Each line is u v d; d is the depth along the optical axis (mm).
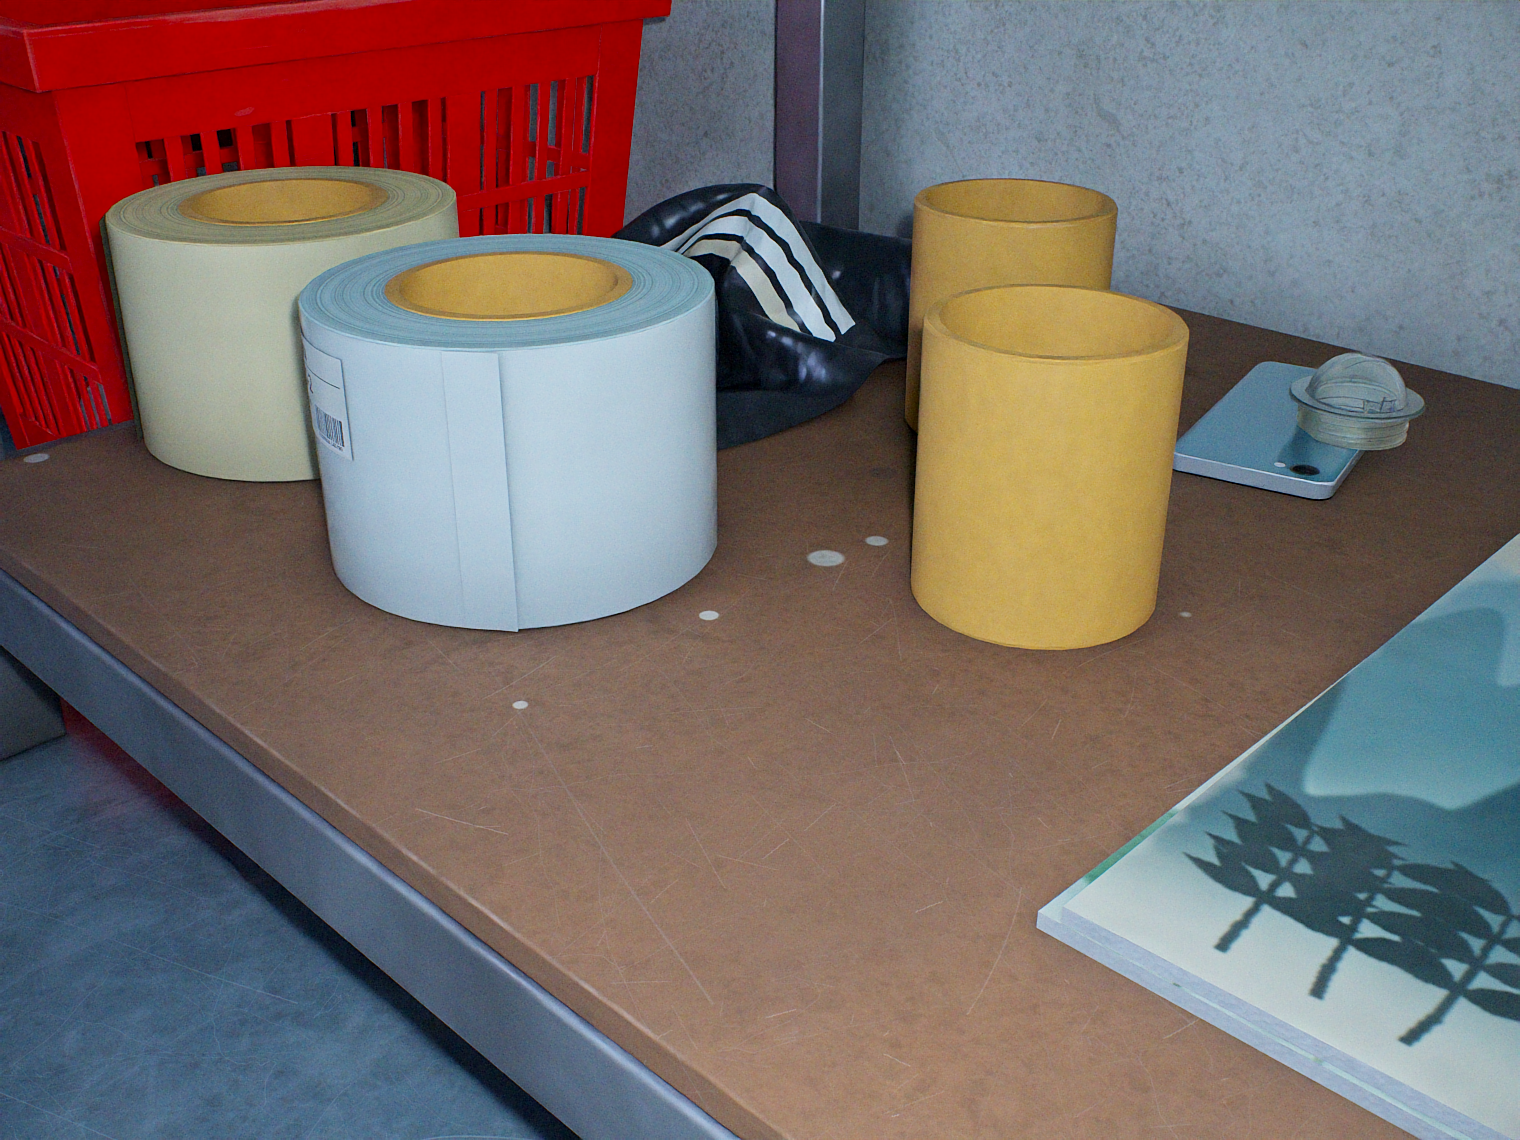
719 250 795
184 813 673
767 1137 335
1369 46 777
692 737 470
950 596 526
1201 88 848
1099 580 509
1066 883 407
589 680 500
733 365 760
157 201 663
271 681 498
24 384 993
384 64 854
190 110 786
